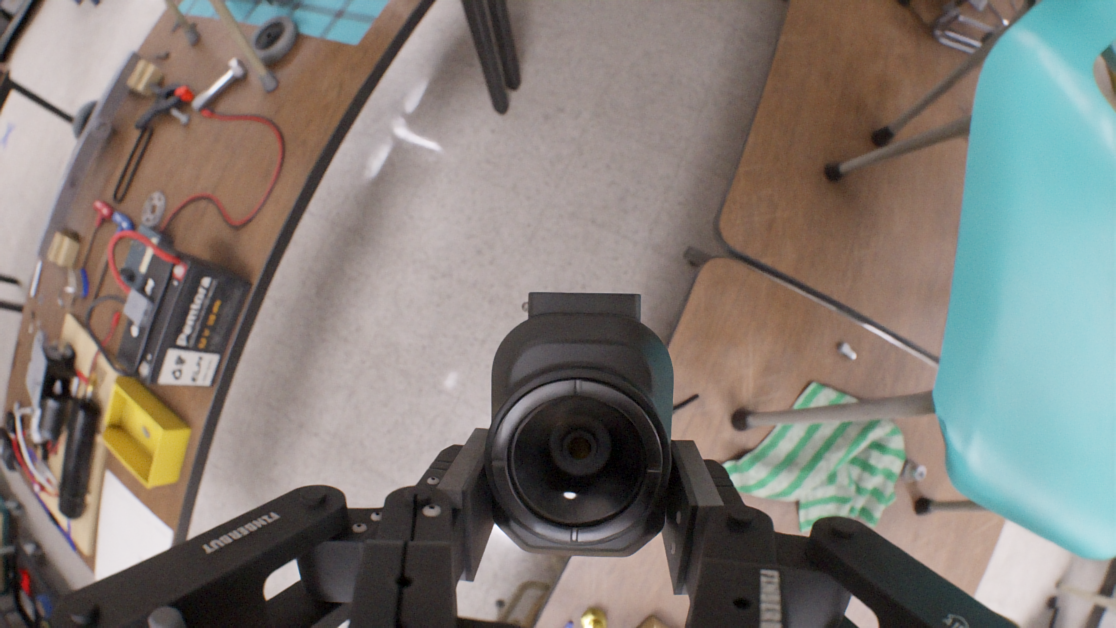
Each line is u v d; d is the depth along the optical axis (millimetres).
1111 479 222
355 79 734
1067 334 248
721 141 1471
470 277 1440
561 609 614
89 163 707
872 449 591
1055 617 1069
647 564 619
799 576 71
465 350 1412
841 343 649
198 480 724
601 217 1450
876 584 57
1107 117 241
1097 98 238
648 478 95
